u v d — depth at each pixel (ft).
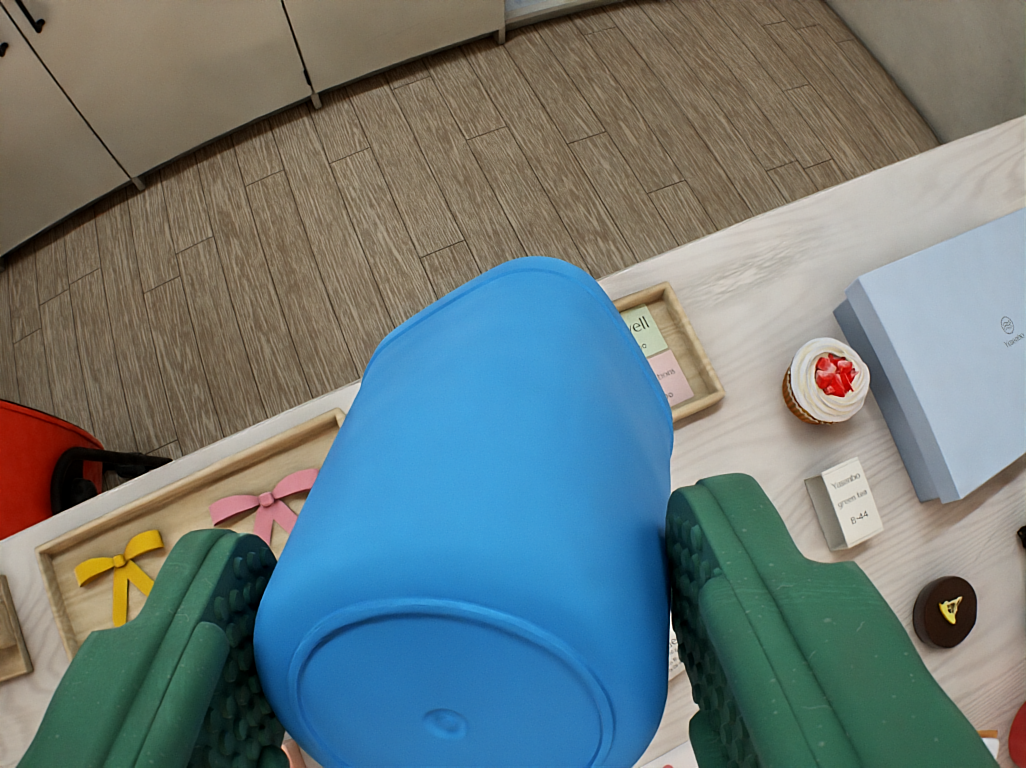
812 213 1.852
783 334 1.731
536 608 0.209
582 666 0.211
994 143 1.991
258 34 4.104
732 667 0.182
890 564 1.538
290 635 0.222
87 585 1.472
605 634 0.212
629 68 5.355
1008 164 1.964
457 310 0.447
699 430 1.649
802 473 1.615
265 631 0.227
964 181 1.923
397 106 5.191
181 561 0.246
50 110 3.634
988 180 1.932
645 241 4.826
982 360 1.495
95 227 4.856
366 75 5.264
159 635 0.201
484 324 0.385
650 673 0.221
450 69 5.321
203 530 0.273
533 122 5.146
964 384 1.473
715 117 5.210
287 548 0.252
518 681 0.219
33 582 1.477
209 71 4.179
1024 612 1.477
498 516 0.224
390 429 0.298
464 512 0.223
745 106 5.262
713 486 0.266
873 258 1.812
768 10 5.688
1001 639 1.456
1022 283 1.572
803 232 1.831
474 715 0.226
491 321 0.387
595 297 0.471
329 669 0.225
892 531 1.565
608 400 0.348
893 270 1.567
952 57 4.615
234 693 0.228
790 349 1.718
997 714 1.384
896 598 1.509
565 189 4.952
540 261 0.484
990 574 1.519
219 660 0.206
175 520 1.538
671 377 1.669
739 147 5.120
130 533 1.522
